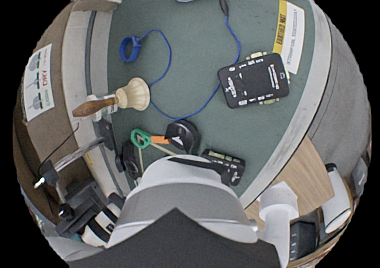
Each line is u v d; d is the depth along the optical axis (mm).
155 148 327
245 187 252
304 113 142
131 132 349
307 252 597
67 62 251
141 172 437
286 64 125
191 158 97
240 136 208
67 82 292
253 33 125
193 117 233
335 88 501
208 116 219
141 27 186
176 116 249
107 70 285
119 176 618
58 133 336
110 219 188
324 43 71
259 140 195
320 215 796
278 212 253
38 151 232
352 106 410
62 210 124
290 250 851
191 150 257
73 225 134
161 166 87
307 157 241
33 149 201
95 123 465
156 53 203
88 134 479
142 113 291
